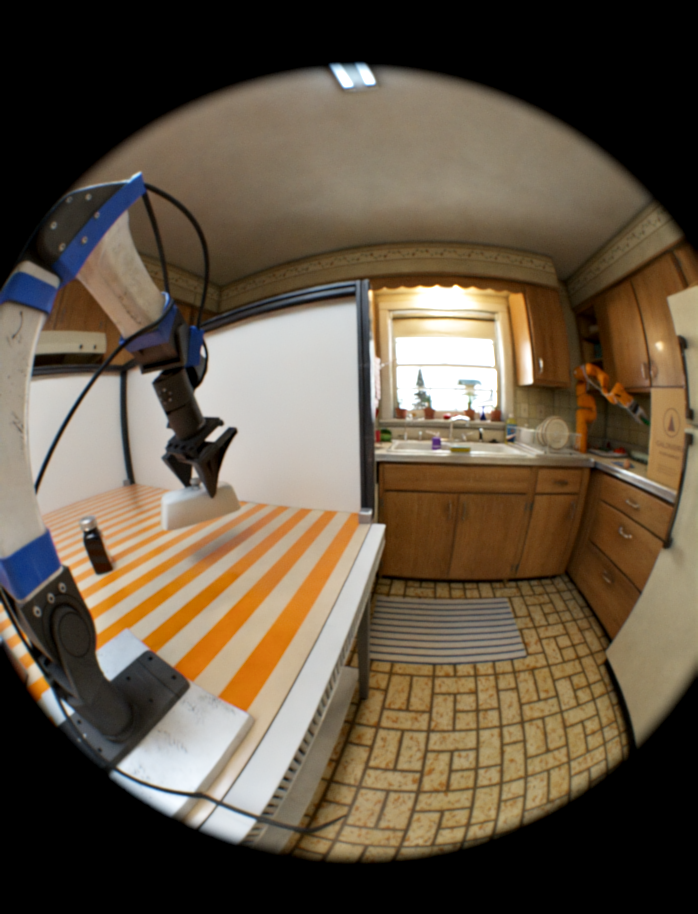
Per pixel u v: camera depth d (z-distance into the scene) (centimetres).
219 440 36.3
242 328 58.8
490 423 174.1
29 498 5.0
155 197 40.4
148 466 80.4
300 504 64.7
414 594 147.3
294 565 38.9
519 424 169.6
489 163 40.8
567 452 115.2
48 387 37.1
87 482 61.4
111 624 16.9
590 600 88.7
